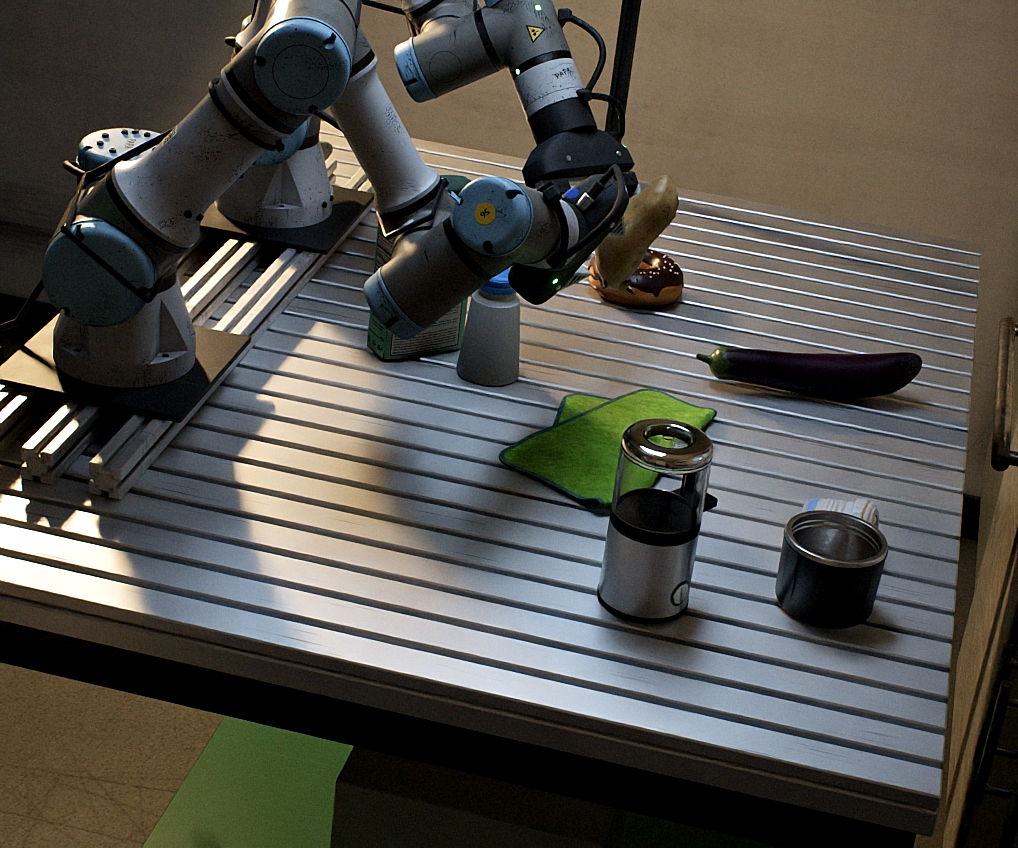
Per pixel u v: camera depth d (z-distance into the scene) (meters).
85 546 1.648
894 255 2.409
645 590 1.623
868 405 2.039
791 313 2.223
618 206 1.726
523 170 1.950
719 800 1.540
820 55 3.389
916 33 3.337
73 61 3.715
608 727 1.515
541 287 1.806
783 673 1.595
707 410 1.968
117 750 2.876
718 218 2.454
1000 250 3.456
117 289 1.657
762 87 3.435
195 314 2.005
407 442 1.864
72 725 2.915
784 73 3.416
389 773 2.060
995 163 3.396
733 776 1.503
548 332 2.110
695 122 3.488
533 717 1.527
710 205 2.495
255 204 2.172
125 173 1.653
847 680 1.605
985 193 3.421
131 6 3.643
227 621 1.574
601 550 1.731
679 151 3.516
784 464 1.907
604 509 1.795
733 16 3.396
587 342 2.099
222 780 2.467
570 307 2.172
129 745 2.889
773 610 1.676
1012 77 3.330
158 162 1.644
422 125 3.607
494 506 1.778
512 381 1.993
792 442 1.949
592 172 1.981
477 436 1.894
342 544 1.694
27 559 1.630
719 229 2.421
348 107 1.717
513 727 1.530
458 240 1.660
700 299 2.230
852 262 2.374
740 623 1.657
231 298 2.099
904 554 1.781
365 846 2.067
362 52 1.703
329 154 2.281
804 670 1.610
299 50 1.574
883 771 1.495
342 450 1.837
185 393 1.823
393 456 1.838
